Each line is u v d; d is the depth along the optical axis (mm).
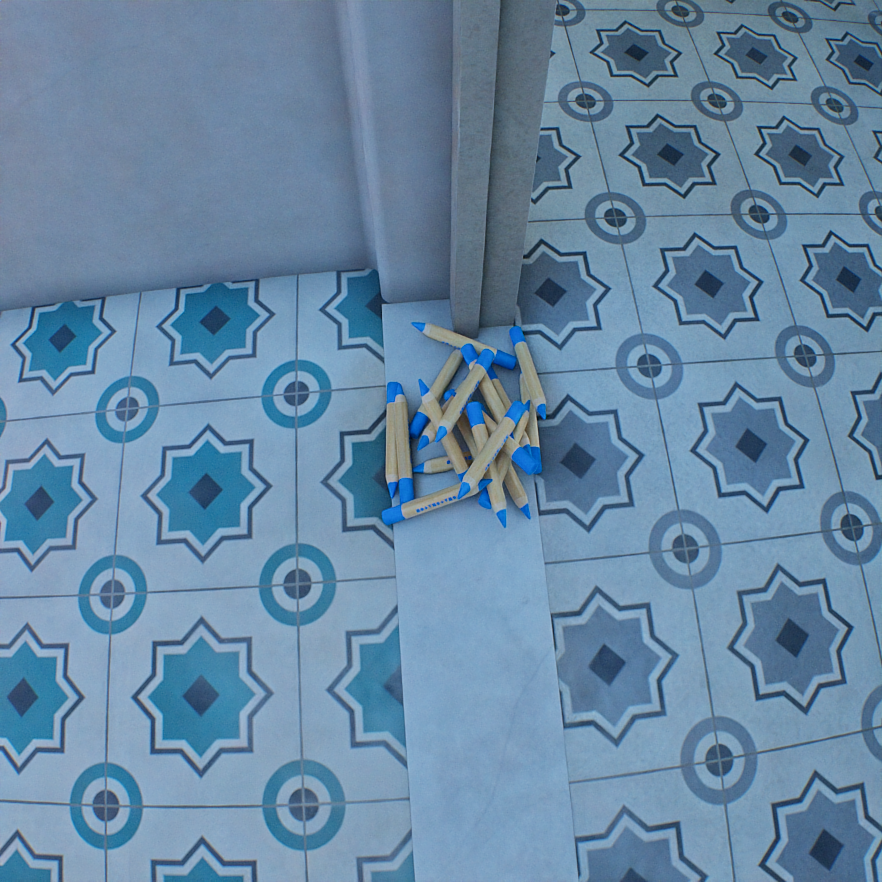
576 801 642
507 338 828
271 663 696
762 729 660
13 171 665
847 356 815
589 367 813
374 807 644
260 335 837
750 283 855
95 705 679
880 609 700
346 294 856
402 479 748
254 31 569
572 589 719
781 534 735
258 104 639
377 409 798
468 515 750
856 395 795
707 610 707
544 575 724
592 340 827
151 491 766
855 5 1084
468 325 804
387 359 820
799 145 947
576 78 994
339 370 817
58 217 733
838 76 1008
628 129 954
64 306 861
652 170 925
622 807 638
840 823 620
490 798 644
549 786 647
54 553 740
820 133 957
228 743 667
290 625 710
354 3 507
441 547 737
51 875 614
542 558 731
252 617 714
